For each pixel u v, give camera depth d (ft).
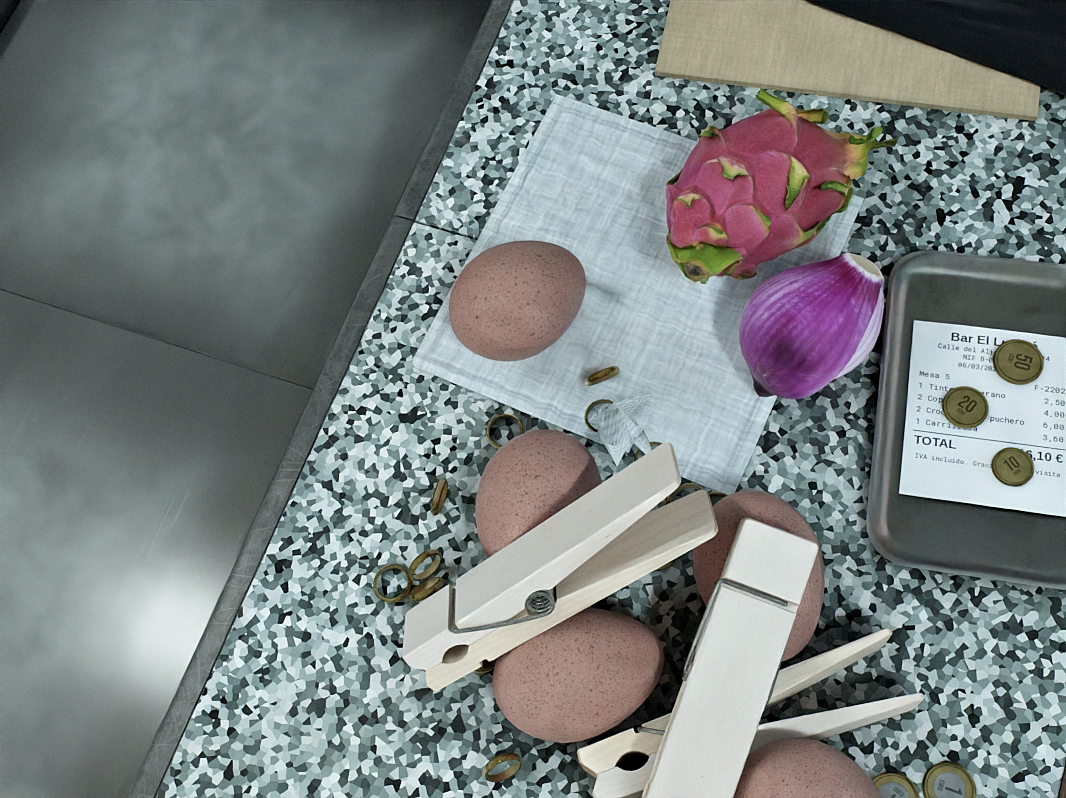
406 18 3.531
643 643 1.898
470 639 1.881
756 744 1.858
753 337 2.025
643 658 1.887
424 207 2.386
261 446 3.034
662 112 2.408
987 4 2.386
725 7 2.465
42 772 2.798
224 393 3.097
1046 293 2.177
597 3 2.518
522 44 2.501
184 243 3.335
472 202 2.379
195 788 2.030
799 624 1.891
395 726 2.032
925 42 2.370
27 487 3.060
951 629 1.995
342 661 2.081
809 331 1.968
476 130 2.438
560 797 1.964
